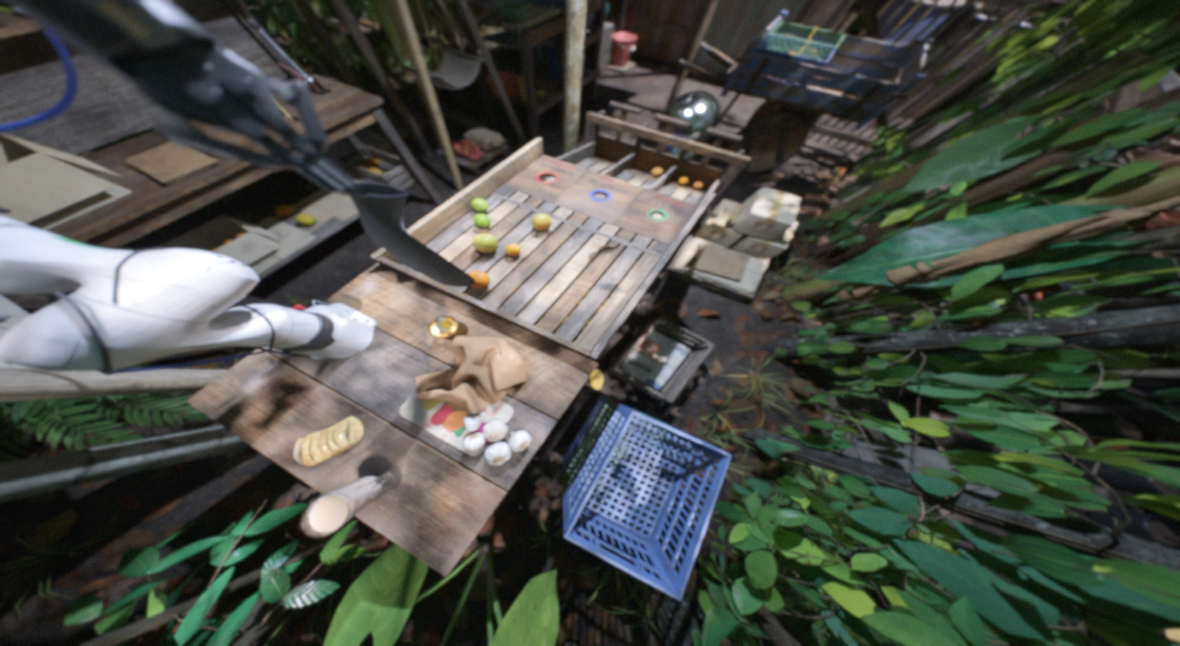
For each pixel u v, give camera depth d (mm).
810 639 915
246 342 433
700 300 1656
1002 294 784
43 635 747
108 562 819
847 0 1652
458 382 595
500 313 659
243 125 201
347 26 1371
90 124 968
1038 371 673
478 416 587
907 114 2710
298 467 536
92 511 865
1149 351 1588
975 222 860
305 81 1143
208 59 184
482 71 2034
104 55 157
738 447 1282
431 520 504
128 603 511
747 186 2170
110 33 150
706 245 1654
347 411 586
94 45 153
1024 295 1374
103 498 881
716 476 718
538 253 838
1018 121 1014
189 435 920
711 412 1352
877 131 2127
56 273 295
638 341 1285
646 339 1429
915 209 1206
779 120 1818
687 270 1611
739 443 1290
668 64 3143
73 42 154
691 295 1671
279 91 214
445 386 612
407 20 1169
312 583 589
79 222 836
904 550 582
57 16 143
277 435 561
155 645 765
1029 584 515
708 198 871
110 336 305
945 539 685
